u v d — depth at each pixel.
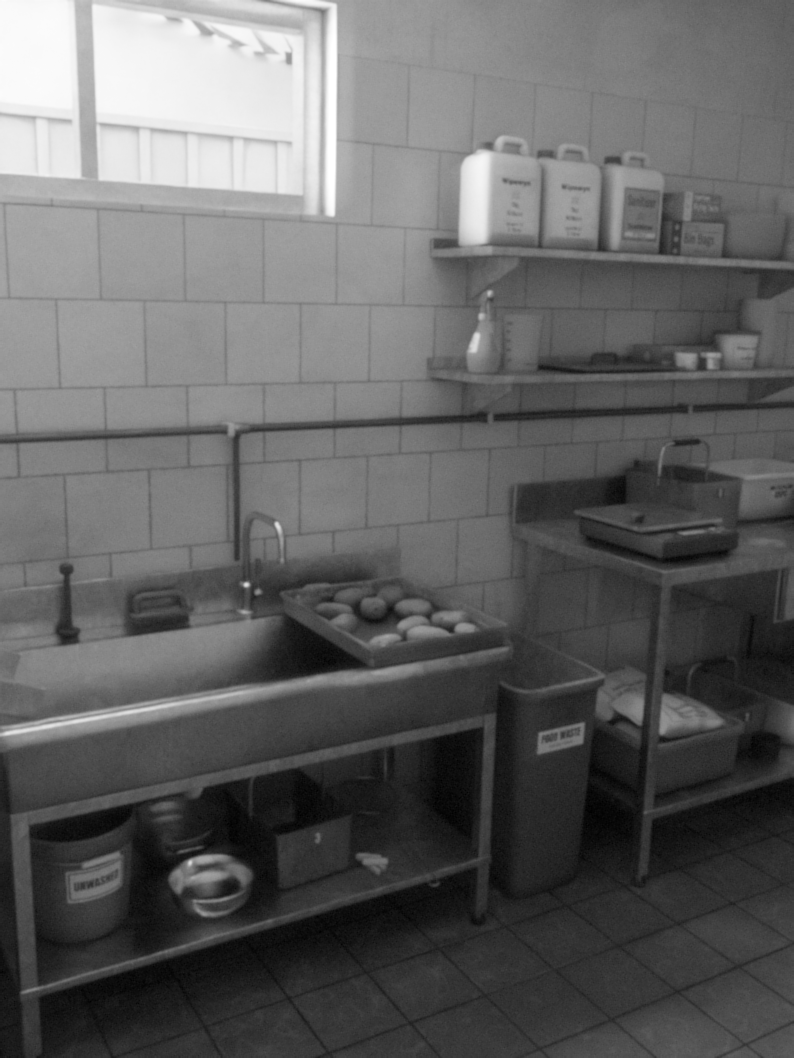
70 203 2.372
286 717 2.257
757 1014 2.360
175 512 2.643
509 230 2.714
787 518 3.309
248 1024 2.290
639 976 2.484
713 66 3.221
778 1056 2.229
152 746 2.114
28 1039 2.115
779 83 3.370
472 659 2.445
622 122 3.089
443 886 2.846
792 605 2.910
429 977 2.463
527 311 3.056
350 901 2.447
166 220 2.486
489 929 2.656
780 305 3.571
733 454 3.605
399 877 2.531
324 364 2.767
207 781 2.205
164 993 2.386
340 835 2.519
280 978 2.447
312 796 2.697
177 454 2.616
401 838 2.714
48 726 1.976
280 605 2.781
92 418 2.493
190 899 2.278
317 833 2.475
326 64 2.660
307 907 2.398
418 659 2.372
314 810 2.693
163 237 2.491
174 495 2.633
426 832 2.748
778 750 3.130
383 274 2.800
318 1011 2.337
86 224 2.399
